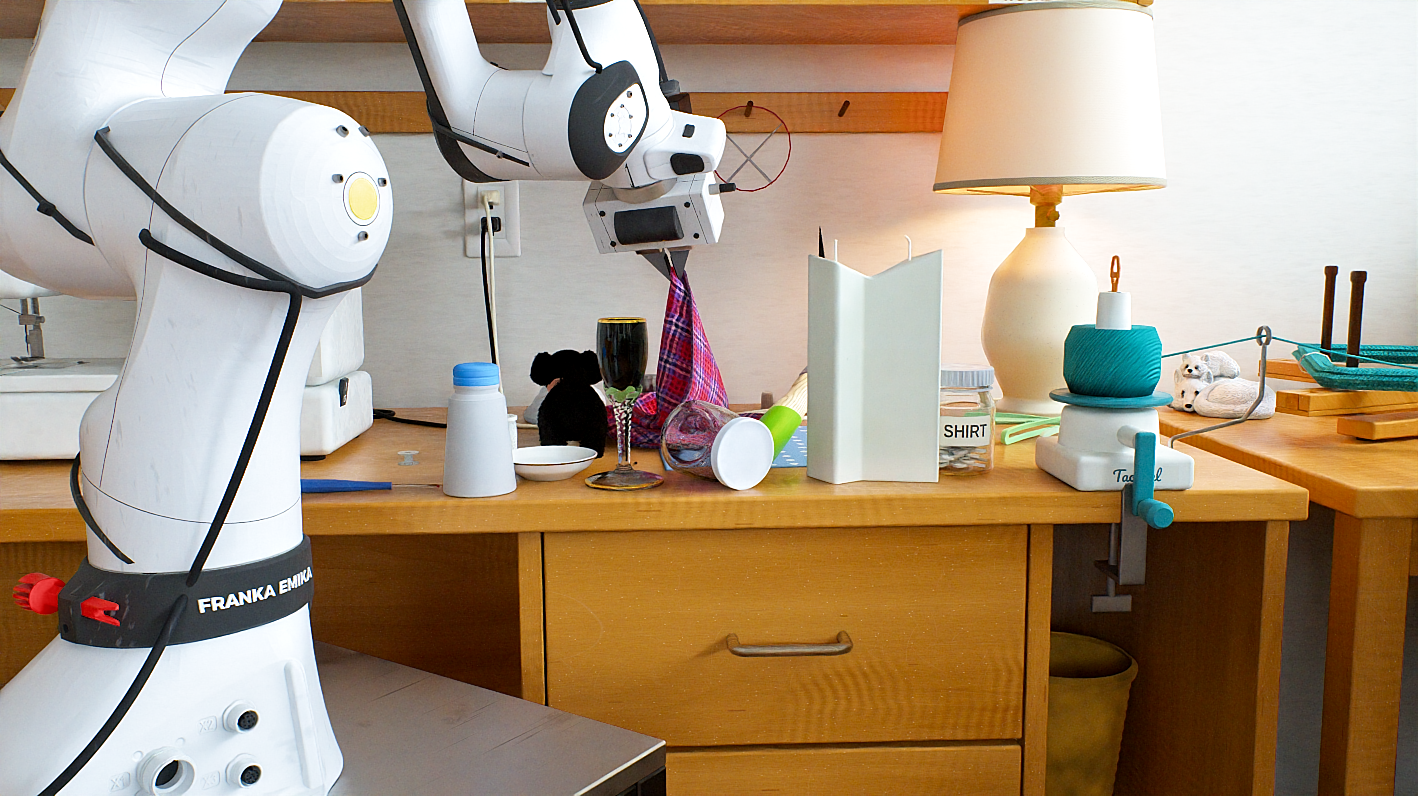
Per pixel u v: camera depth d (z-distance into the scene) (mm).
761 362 1547
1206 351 1572
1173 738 1199
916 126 1496
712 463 978
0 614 1494
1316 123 1538
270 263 567
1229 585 1077
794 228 1525
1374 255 1565
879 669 1012
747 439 989
